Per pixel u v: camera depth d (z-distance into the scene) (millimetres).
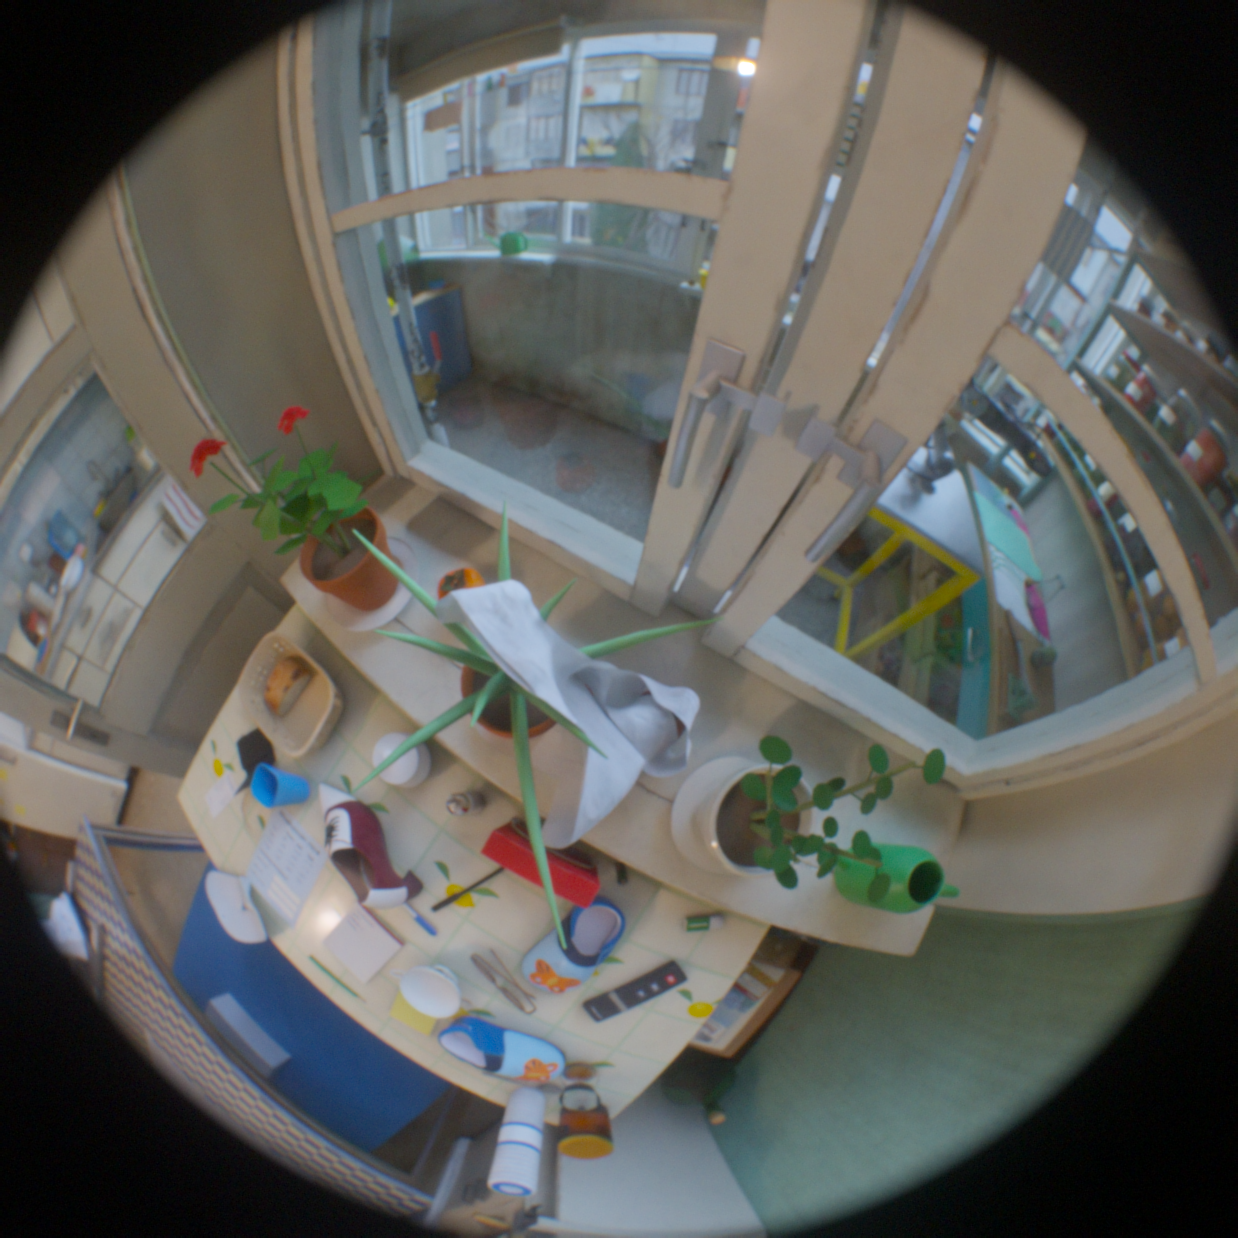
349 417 500
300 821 428
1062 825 201
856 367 195
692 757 459
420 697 459
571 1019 334
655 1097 490
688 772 449
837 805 432
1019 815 292
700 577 482
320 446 476
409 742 253
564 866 382
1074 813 191
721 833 334
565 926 390
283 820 418
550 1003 348
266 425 361
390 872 376
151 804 694
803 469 286
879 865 187
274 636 515
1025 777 299
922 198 79
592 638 526
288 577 518
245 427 329
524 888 447
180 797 358
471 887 430
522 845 385
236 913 280
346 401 476
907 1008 354
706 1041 470
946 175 56
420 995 297
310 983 487
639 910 445
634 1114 383
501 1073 220
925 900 280
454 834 474
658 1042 315
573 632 527
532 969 354
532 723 379
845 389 213
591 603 551
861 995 513
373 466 610
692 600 535
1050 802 246
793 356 216
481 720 354
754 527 368
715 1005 356
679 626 318
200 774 402
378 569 448
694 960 403
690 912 446
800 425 257
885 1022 365
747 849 326
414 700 456
